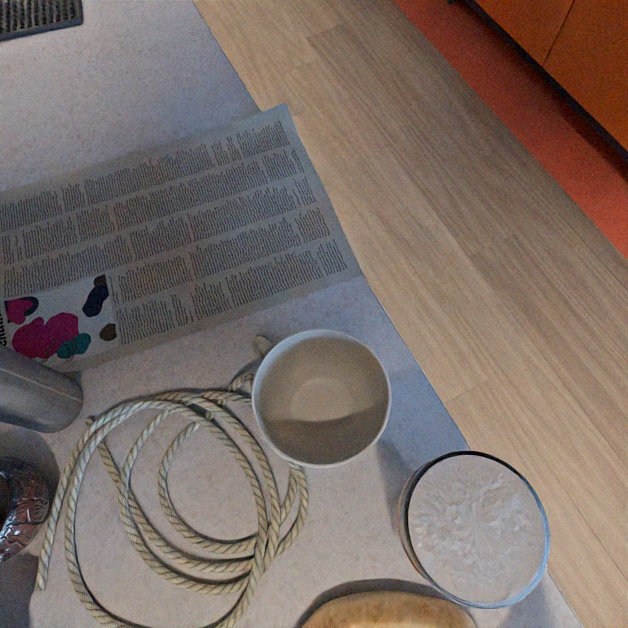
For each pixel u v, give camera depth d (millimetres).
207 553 407
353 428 427
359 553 403
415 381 461
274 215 545
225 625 377
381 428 370
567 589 1150
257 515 410
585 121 1739
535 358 1385
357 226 1590
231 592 388
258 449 433
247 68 1912
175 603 392
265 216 545
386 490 422
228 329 490
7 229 550
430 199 1624
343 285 506
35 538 416
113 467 432
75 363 478
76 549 411
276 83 1873
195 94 627
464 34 1947
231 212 548
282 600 391
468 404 1338
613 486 1239
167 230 541
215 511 420
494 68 1863
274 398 427
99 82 643
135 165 582
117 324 496
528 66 1861
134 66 653
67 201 563
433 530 273
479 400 1342
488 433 1304
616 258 1508
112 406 461
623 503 1222
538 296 1464
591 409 1321
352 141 1740
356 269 513
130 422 455
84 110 623
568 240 1540
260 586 395
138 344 486
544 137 1716
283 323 491
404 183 1655
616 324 1419
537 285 1480
